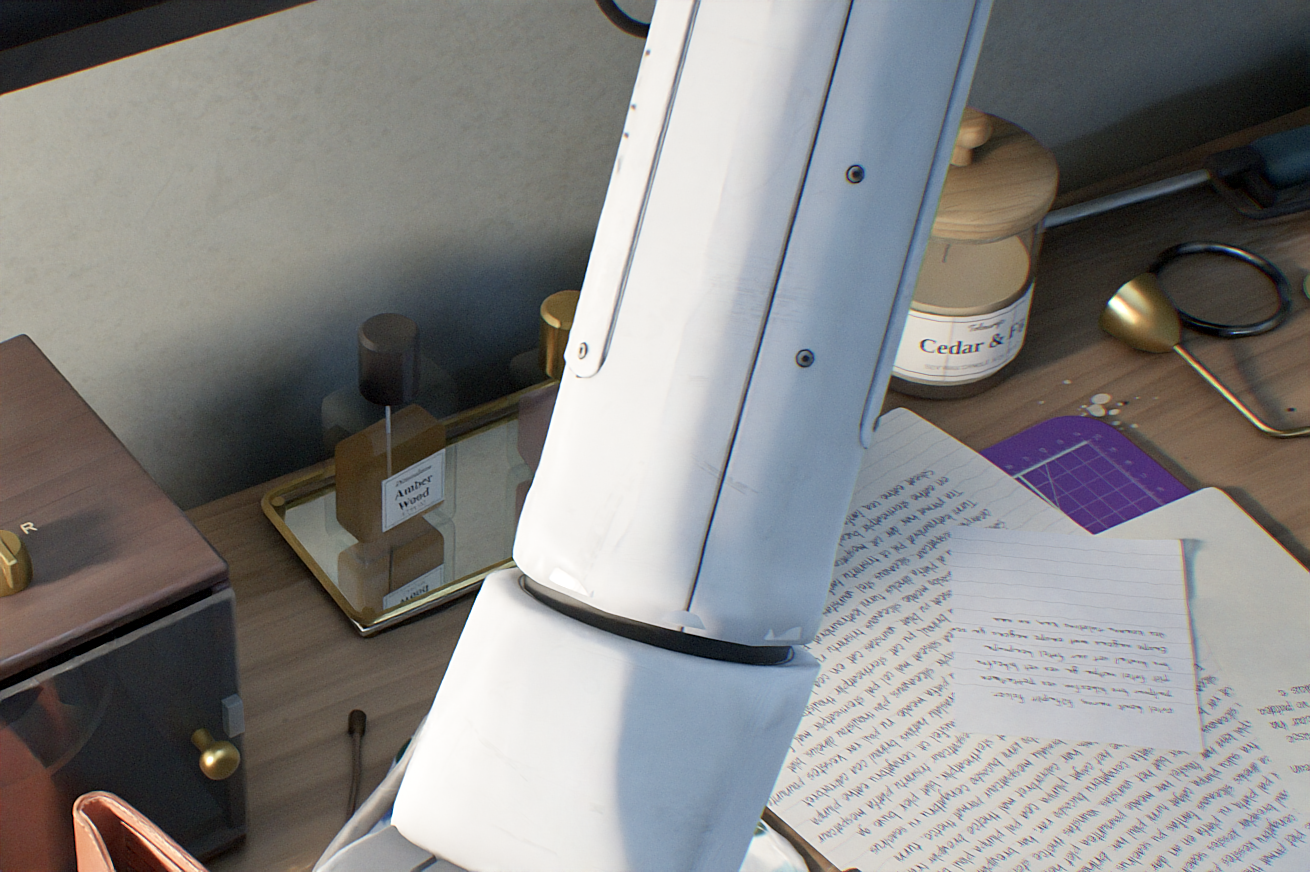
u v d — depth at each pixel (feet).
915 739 3.393
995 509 3.688
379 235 3.738
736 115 1.980
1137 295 3.890
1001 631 3.511
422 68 3.583
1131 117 4.349
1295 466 3.753
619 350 2.053
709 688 2.042
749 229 1.987
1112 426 3.809
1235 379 3.895
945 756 3.368
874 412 2.074
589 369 2.070
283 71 3.478
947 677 3.457
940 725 3.401
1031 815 3.287
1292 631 3.495
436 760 2.129
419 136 3.657
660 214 2.028
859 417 2.064
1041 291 4.057
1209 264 4.094
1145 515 3.670
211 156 3.512
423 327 3.892
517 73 3.667
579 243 3.932
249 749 3.435
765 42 1.964
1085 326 3.993
